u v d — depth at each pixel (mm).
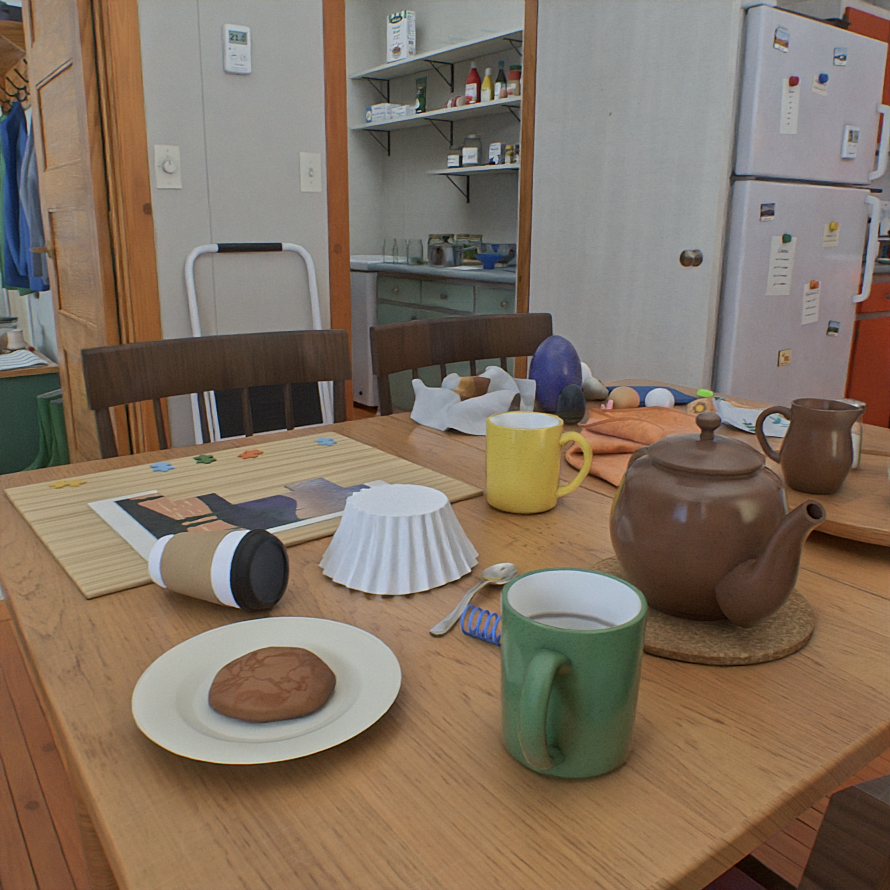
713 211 2320
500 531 817
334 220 2473
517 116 4035
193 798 433
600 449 1061
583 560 748
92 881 1057
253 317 2403
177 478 957
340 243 2502
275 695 490
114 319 2286
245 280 2364
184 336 2293
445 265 3895
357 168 5019
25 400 3335
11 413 3314
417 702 524
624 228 2600
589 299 2773
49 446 3261
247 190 2308
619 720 444
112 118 2082
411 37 4476
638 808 428
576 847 401
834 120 2611
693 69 2300
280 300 2442
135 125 2078
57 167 2521
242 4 2184
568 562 743
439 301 3863
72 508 853
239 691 493
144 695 497
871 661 574
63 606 648
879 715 510
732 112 2420
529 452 840
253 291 2386
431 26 4491
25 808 1461
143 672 555
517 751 459
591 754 442
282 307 2451
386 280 4224
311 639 576
